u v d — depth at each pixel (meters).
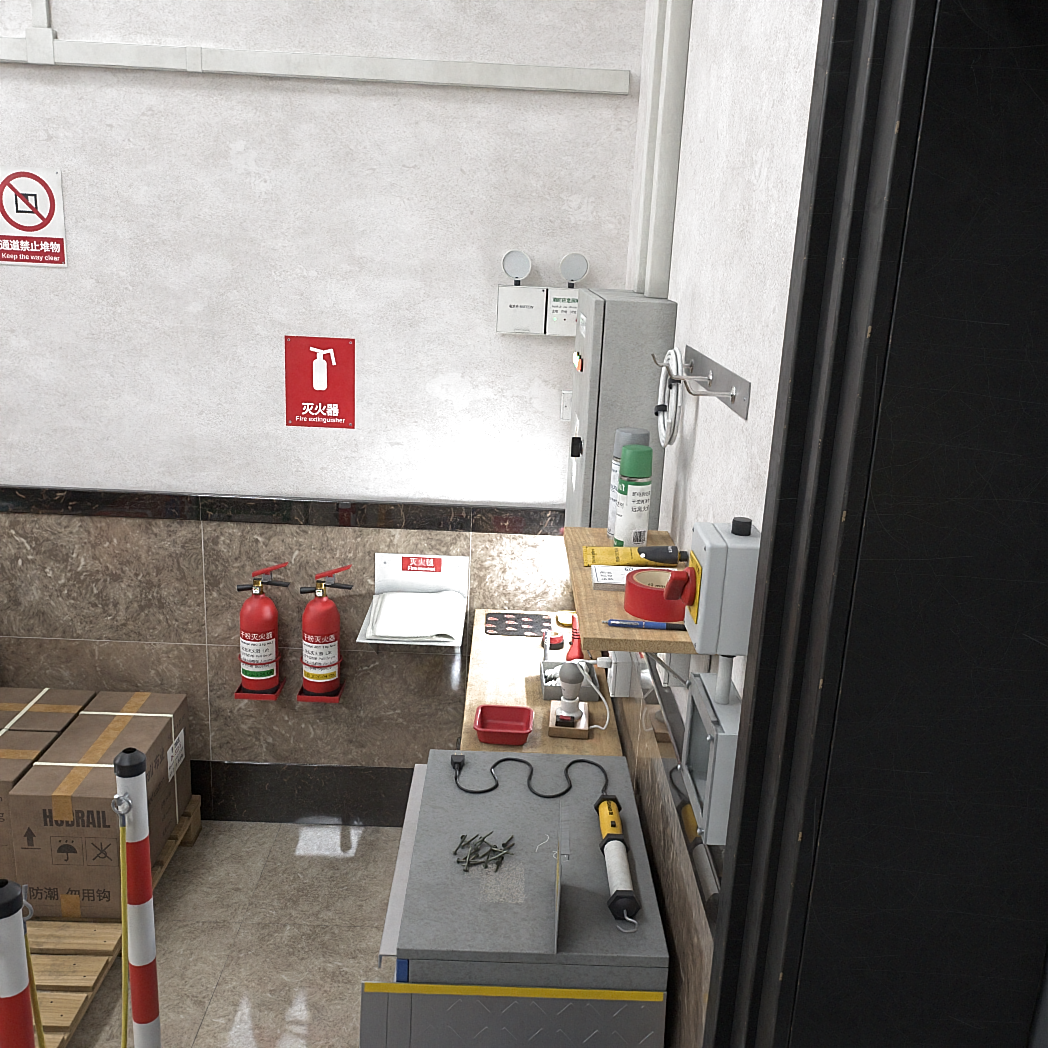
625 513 1.750
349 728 3.188
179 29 2.662
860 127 0.849
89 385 2.910
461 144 2.746
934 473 0.877
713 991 1.186
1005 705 0.938
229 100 2.710
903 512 0.887
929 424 0.866
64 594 3.059
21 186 2.761
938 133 0.803
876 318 0.841
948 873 0.985
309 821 3.270
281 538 3.019
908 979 1.018
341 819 3.269
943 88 0.794
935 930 1.003
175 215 2.787
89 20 2.654
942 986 1.021
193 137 2.734
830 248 0.932
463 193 2.780
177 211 2.785
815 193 0.929
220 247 2.811
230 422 2.943
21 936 1.481
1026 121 0.801
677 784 1.560
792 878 0.987
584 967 1.484
